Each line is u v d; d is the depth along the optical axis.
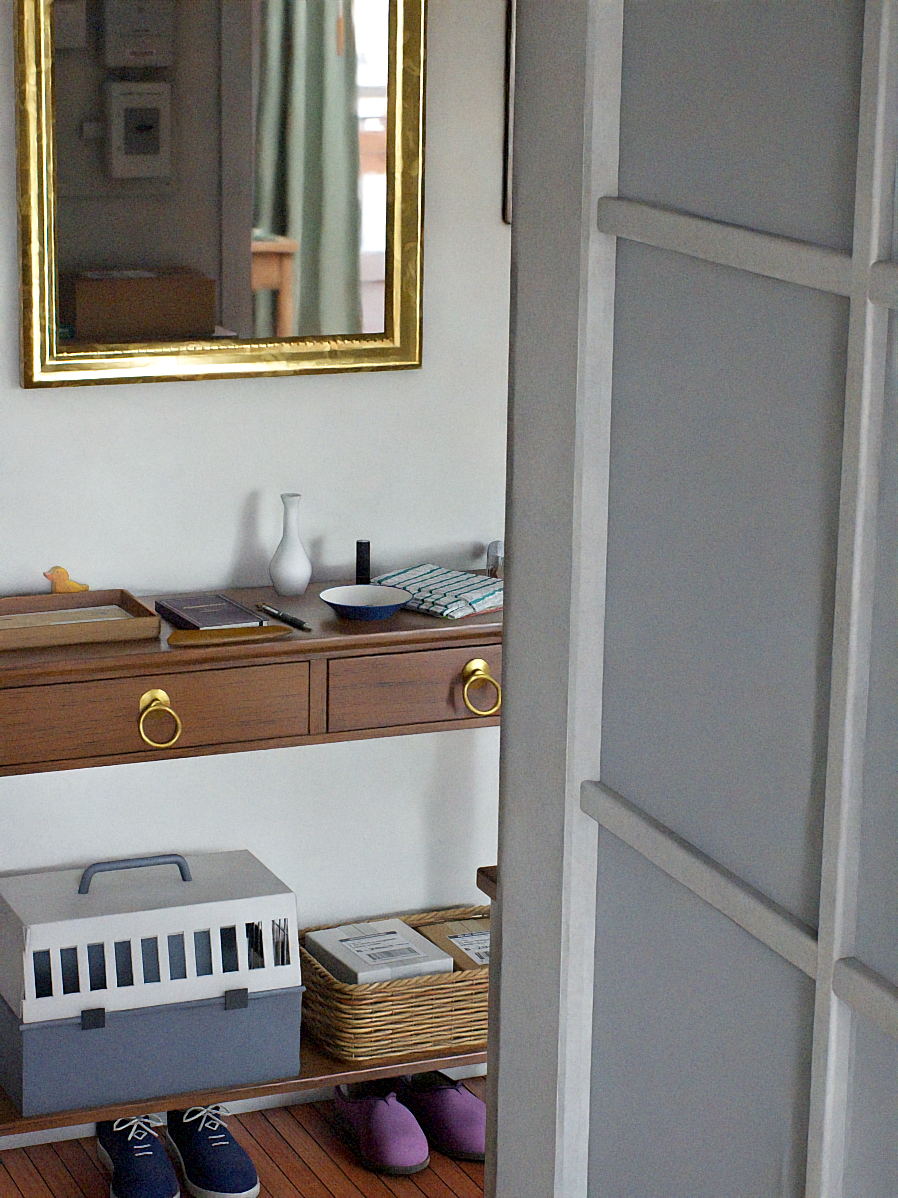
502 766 2.186
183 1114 4.000
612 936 1.954
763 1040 1.748
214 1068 3.855
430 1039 3.979
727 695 1.762
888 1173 1.611
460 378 4.089
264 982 3.850
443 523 4.130
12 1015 3.749
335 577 4.081
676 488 1.810
